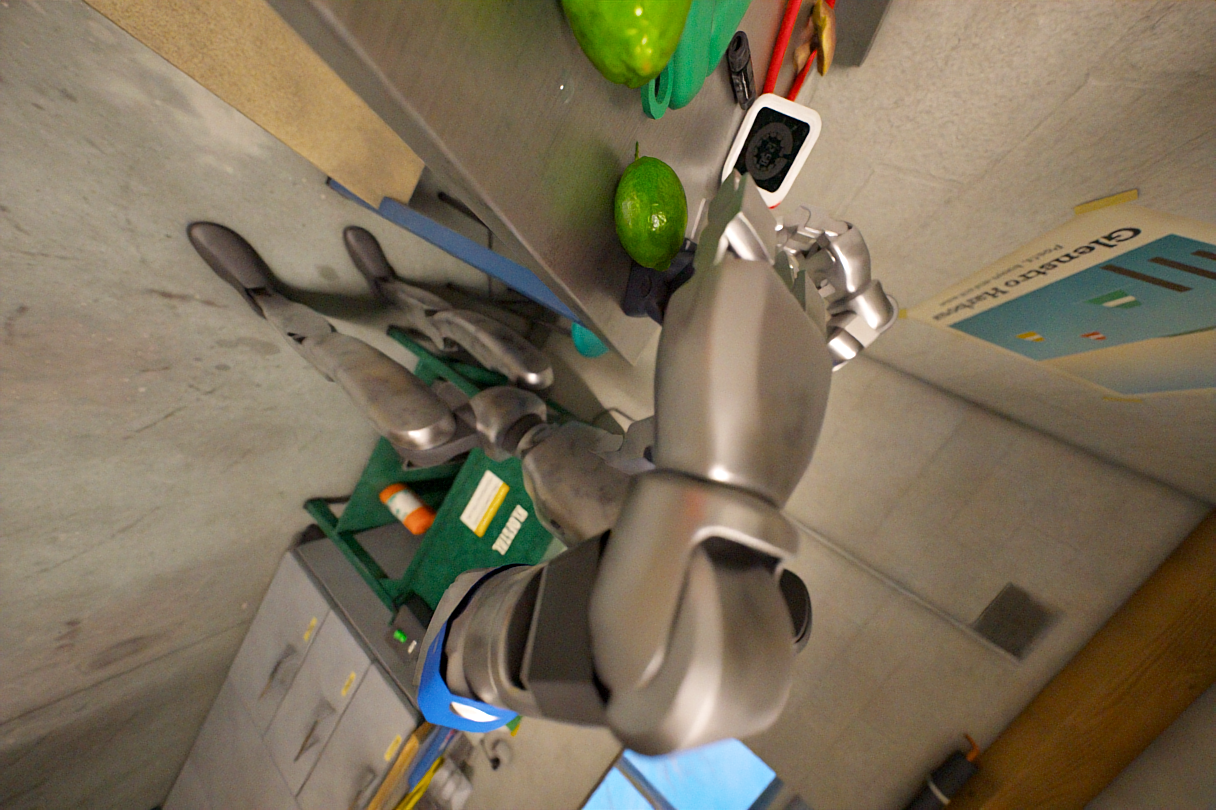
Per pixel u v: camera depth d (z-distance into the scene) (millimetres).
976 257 494
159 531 663
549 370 556
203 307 545
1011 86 317
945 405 878
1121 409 608
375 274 701
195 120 444
